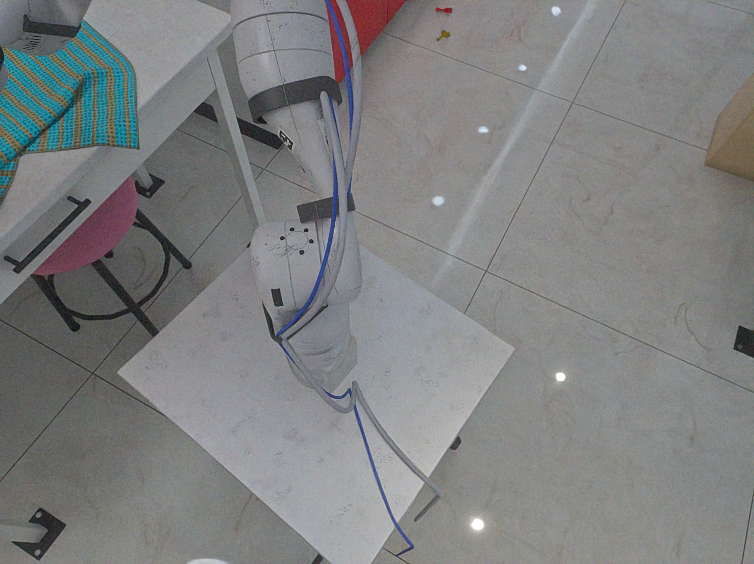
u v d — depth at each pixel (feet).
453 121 6.233
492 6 7.235
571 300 5.144
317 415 2.485
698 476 4.404
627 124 6.252
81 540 4.099
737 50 6.872
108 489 4.268
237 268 2.850
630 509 4.272
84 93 2.913
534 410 4.628
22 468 4.336
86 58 3.039
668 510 4.277
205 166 5.842
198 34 3.174
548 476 4.373
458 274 5.257
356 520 2.278
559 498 4.296
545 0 7.310
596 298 5.159
